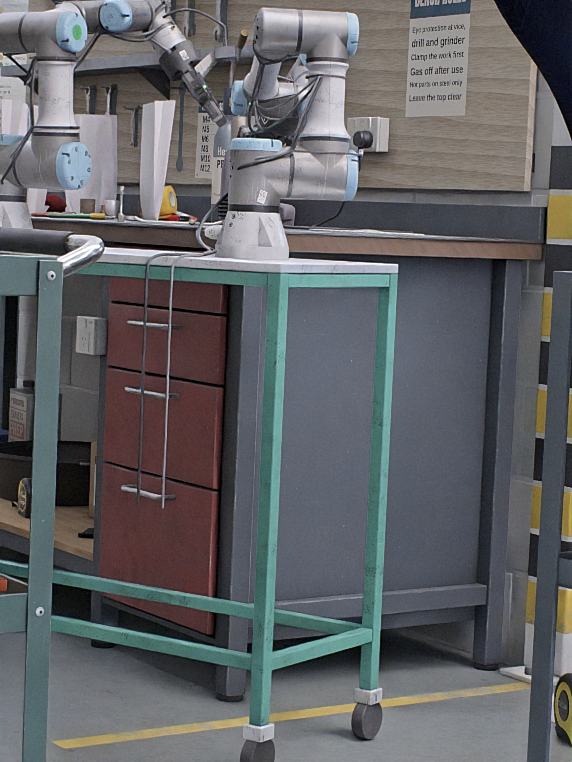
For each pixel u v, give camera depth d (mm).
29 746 2095
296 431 3856
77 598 4710
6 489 4877
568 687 3573
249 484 3752
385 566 4011
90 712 3650
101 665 4030
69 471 4809
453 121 4284
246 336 3717
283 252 3402
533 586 4104
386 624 4026
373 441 3498
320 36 3399
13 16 3671
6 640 4223
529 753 2434
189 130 5186
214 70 5081
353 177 3406
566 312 2370
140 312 3993
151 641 3365
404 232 4241
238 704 3758
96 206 5247
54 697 3750
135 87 5417
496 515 4107
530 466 4128
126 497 4049
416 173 4393
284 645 4293
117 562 4082
